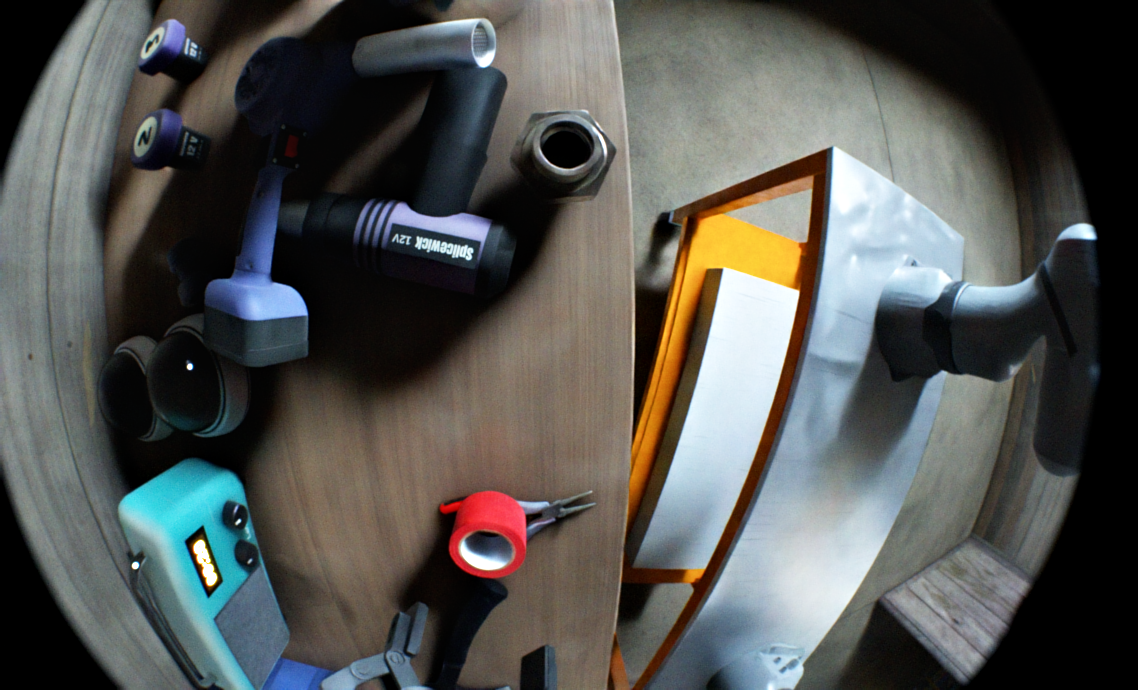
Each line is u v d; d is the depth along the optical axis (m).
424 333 0.328
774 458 0.467
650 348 1.236
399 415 0.335
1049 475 0.878
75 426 0.239
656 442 1.039
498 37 0.302
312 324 0.324
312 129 0.263
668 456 0.973
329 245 0.272
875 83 1.154
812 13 1.113
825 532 0.489
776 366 0.926
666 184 1.185
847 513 0.488
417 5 0.225
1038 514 0.879
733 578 0.488
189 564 0.206
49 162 0.173
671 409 1.031
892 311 0.425
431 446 0.338
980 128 1.183
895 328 0.420
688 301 1.003
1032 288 0.187
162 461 0.332
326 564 0.350
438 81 0.259
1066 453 0.116
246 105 0.216
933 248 0.447
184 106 0.289
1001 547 1.133
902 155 1.193
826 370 0.457
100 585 0.197
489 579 0.342
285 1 0.282
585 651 0.373
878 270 0.446
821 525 0.487
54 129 0.166
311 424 0.333
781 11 1.114
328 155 0.308
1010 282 1.295
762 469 0.488
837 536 0.493
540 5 0.299
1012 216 1.251
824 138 1.180
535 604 0.361
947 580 1.269
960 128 1.182
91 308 0.286
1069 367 0.128
